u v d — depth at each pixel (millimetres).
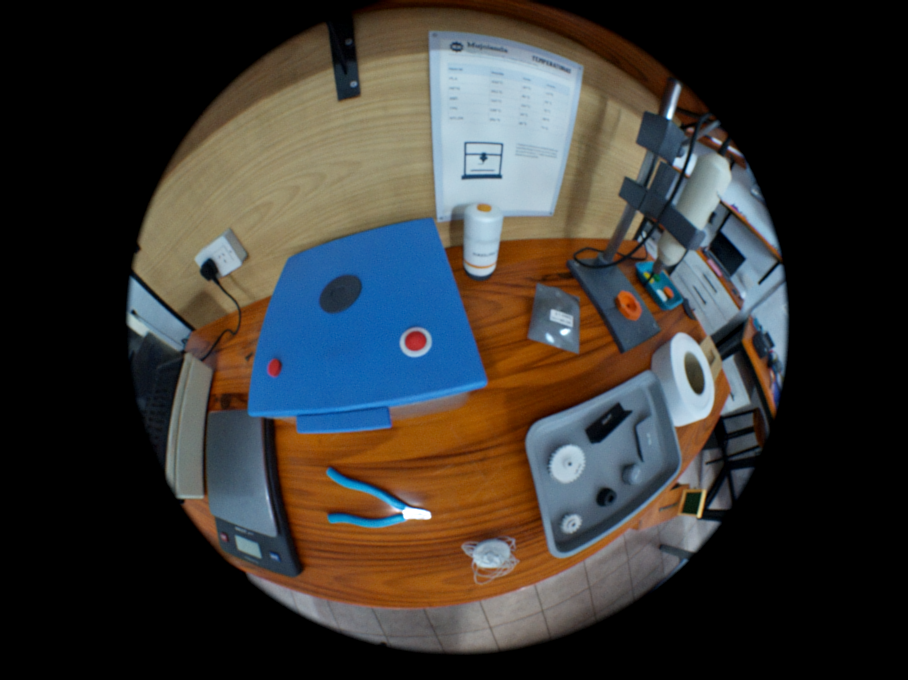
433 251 233
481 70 124
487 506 164
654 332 265
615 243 279
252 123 85
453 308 189
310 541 110
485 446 204
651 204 165
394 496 168
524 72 125
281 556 72
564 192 325
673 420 177
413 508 160
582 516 140
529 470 185
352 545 121
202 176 86
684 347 202
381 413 139
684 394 161
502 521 151
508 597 368
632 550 386
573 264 348
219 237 166
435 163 244
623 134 197
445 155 236
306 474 166
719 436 473
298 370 151
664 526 401
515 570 108
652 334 263
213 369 223
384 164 230
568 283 339
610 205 357
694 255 733
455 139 216
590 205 356
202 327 282
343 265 225
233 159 106
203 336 266
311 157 176
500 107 177
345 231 301
